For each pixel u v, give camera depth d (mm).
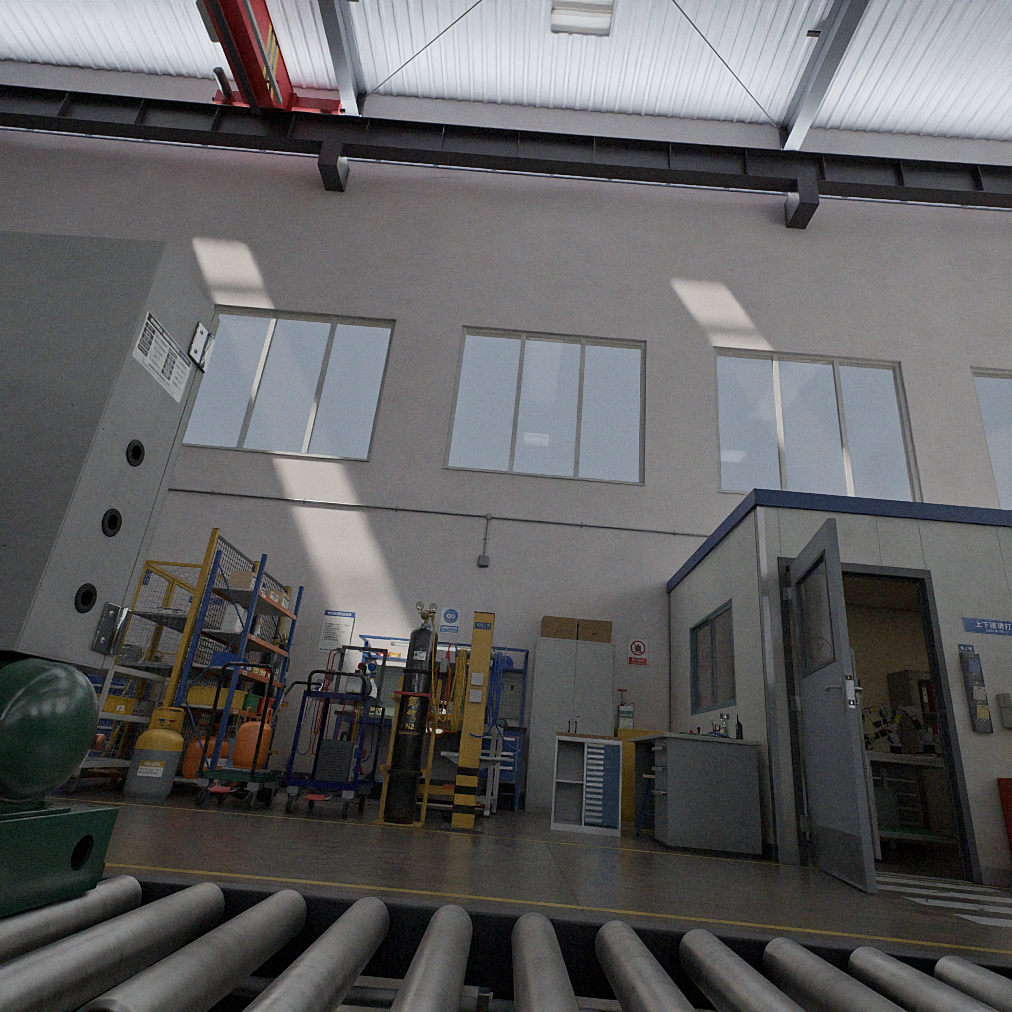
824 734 4078
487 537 8248
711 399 9098
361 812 5042
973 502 8588
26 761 601
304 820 4201
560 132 10993
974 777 4532
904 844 6463
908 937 2382
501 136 10436
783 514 5239
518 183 10544
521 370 9270
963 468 8772
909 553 5136
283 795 6013
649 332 9503
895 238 10261
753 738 4920
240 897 907
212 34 9080
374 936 781
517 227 10198
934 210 10494
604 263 9966
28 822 686
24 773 602
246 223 10111
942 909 3094
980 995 791
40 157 10520
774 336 9520
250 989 842
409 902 921
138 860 2470
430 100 11214
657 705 7540
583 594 8014
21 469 723
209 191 10337
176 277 872
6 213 10074
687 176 10164
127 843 2814
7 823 659
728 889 3039
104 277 823
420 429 8828
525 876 2863
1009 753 4596
